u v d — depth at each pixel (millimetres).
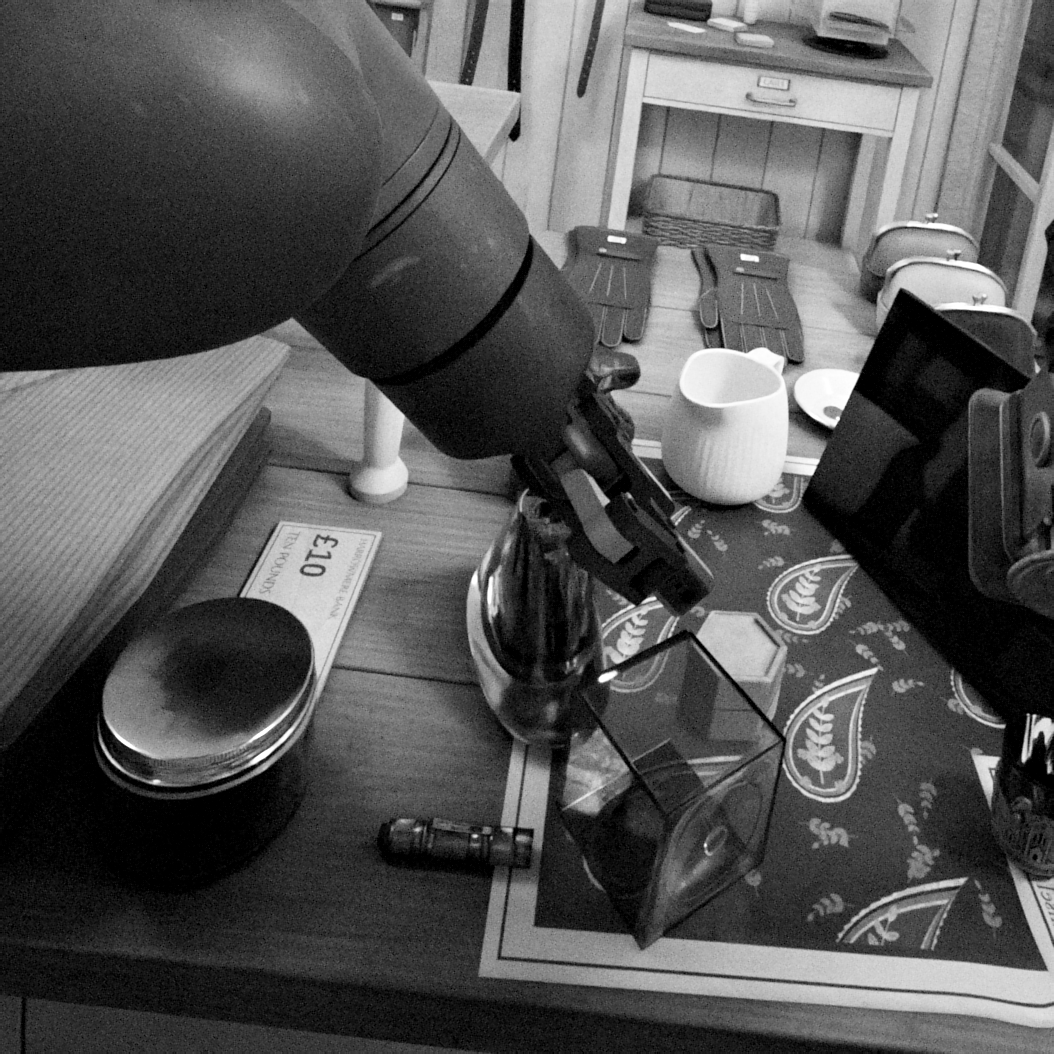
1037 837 513
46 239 160
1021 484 385
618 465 393
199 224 175
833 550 743
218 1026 485
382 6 2440
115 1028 486
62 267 163
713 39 2309
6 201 155
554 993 444
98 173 162
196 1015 441
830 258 2633
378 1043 486
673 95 2295
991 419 420
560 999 442
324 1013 441
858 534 739
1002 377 692
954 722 611
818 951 475
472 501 740
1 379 622
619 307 1037
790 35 2479
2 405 605
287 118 186
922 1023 452
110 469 567
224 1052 488
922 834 539
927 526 698
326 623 611
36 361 175
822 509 772
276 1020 442
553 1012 439
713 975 459
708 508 769
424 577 663
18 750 480
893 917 495
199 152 173
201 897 461
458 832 490
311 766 528
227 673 493
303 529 683
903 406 747
